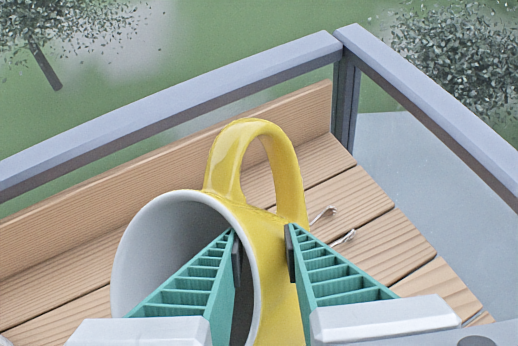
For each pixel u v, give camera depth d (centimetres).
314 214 57.9
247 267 26.3
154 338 7.4
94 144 50.3
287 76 57.5
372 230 55.3
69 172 51.6
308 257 13.4
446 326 7.1
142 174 54.6
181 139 55.1
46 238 53.8
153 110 52.5
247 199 60.5
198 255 14.0
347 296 9.5
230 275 14.0
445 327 7.1
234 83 54.7
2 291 54.0
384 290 9.5
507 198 41.6
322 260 12.5
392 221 55.9
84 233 56.7
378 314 7.6
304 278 10.9
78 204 52.7
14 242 51.5
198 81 55.3
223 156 18.0
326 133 67.3
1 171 48.4
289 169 21.6
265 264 15.6
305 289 10.2
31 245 53.3
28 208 50.1
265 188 61.5
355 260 52.8
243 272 26.2
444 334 6.3
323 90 60.0
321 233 55.9
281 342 16.2
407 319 7.3
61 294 53.2
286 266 16.8
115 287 19.7
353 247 54.0
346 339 7.1
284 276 16.4
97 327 7.9
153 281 21.5
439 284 49.4
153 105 53.1
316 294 10.4
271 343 15.6
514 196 40.5
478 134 45.1
